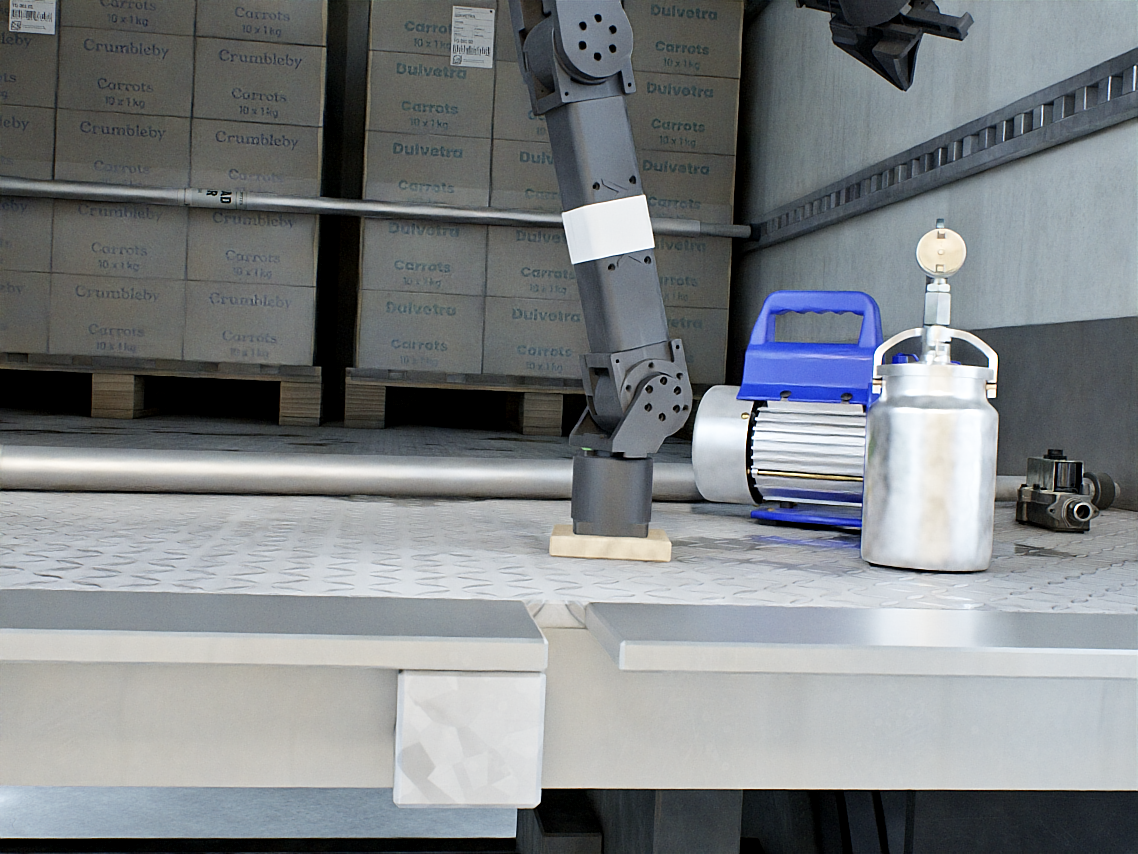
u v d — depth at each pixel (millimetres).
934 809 1440
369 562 893
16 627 619
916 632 715
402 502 1346
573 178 972
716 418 1292
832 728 792
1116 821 1470
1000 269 2087
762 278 3435
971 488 967
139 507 1182
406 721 642
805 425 1264
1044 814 1458
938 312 1001
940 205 2328
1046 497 1349
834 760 793
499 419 4101
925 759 801
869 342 1262
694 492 1488
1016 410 2000
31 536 950
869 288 2659
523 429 3377
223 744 745
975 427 968
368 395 3321
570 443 1033
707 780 783
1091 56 1838
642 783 778
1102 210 1793
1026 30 2033
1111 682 815
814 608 782
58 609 670
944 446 963
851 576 932
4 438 2174
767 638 678
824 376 1273
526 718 650
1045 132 1902
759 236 3364
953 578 946
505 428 3827
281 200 3202
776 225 3229
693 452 1298
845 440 1243
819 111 3023
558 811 1322
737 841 1049
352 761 755
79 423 2877
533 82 985
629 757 776
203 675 742
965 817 1446
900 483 974
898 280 2508
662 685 777
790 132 3241
